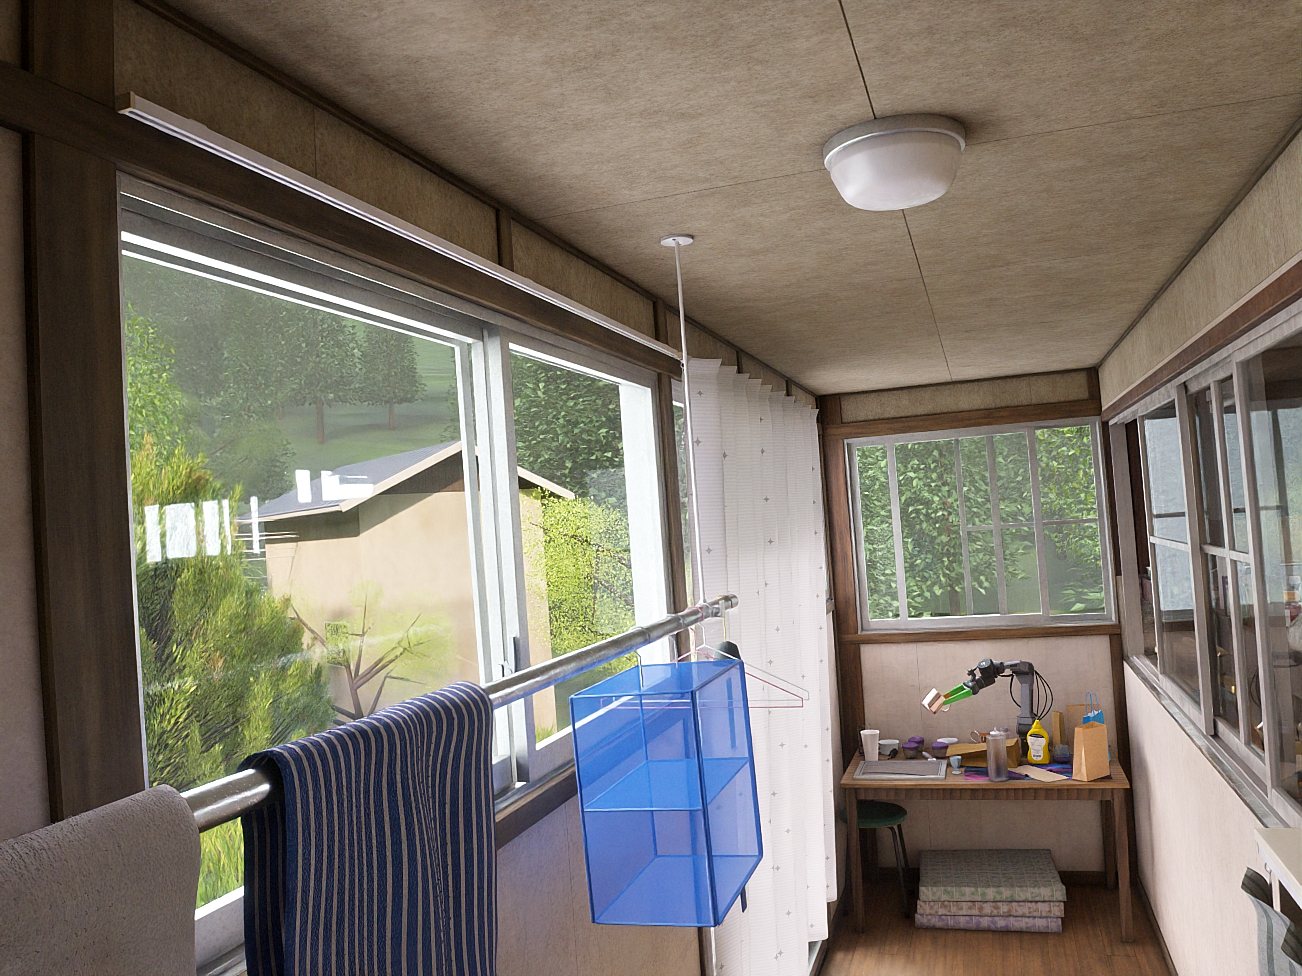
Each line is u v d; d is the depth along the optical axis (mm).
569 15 1138
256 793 742
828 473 5108
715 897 1499
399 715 931
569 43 1206
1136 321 3433
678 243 2090
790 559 3493
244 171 1128
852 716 5047
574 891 1858
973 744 4591
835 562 5088
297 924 759
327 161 1310
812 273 2481
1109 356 4274
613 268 2297
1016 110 1509
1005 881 4342
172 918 633
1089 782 4091
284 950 812
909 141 1508
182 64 1067
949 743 4769
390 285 1436
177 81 1058
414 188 1517
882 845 5000
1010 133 1605
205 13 1065
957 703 4900
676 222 1976
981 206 2002
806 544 3840
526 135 1483
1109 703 4682
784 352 3672
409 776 911
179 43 1064
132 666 930
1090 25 1240
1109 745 4662
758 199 1867
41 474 854
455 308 1614
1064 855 4729
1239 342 2248
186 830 658
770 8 1154
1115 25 1243
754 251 2236
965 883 4360
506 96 1342
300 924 763
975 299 2936
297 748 795
